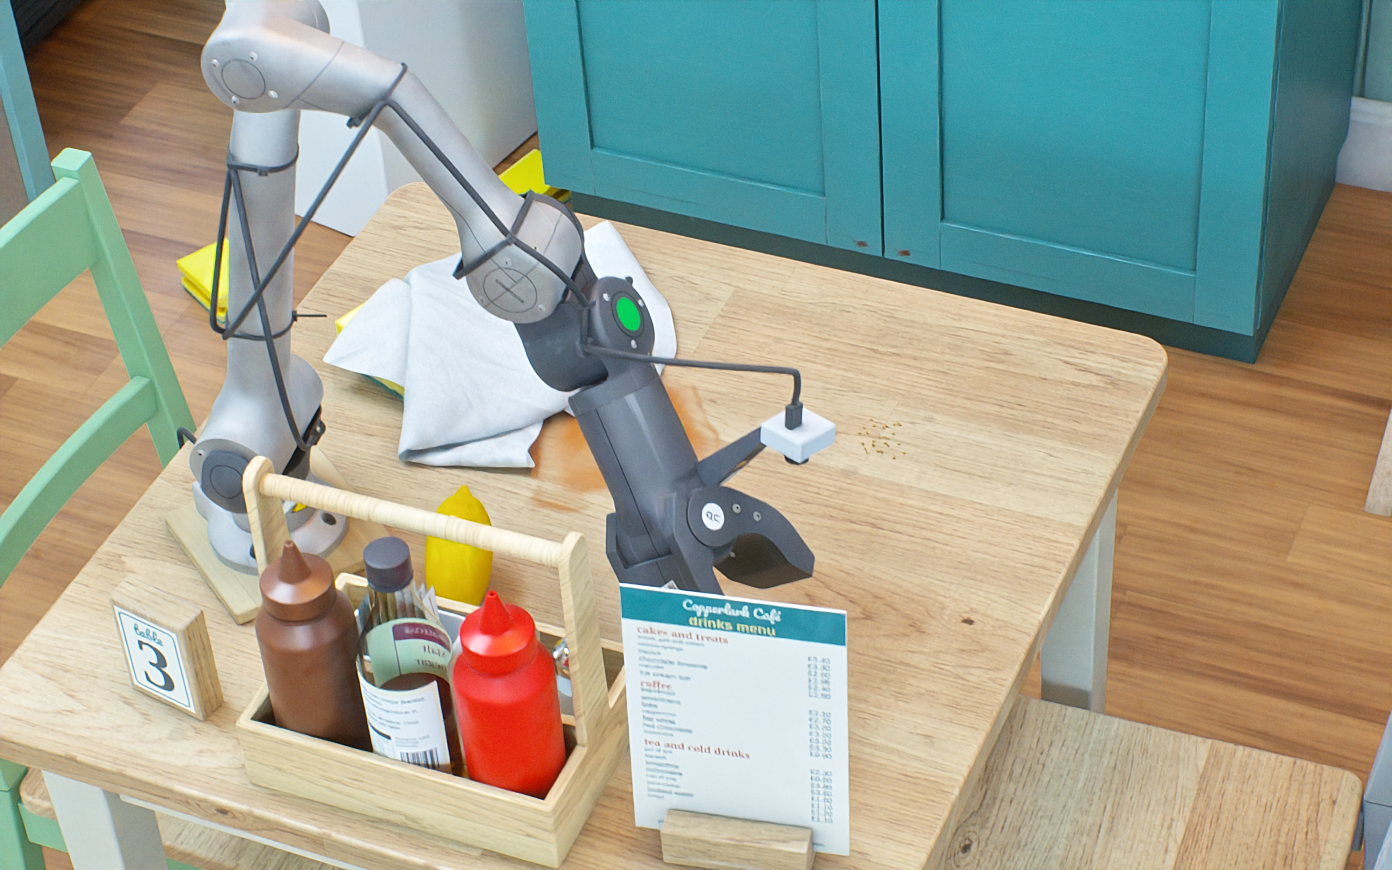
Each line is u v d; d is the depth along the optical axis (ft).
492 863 6.754
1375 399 11.412
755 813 6.661
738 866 6.670
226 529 7.492
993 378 7.892
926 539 7.451
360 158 12.215
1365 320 11.763
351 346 7.953
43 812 8.316
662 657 6.462
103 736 7.126
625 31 11.646
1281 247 11.407
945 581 7.336
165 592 7.032
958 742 6.937
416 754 6.731
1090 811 8.028
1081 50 10.830
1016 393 7.841
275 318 7.026
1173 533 10.935
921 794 6.826
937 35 11.017
